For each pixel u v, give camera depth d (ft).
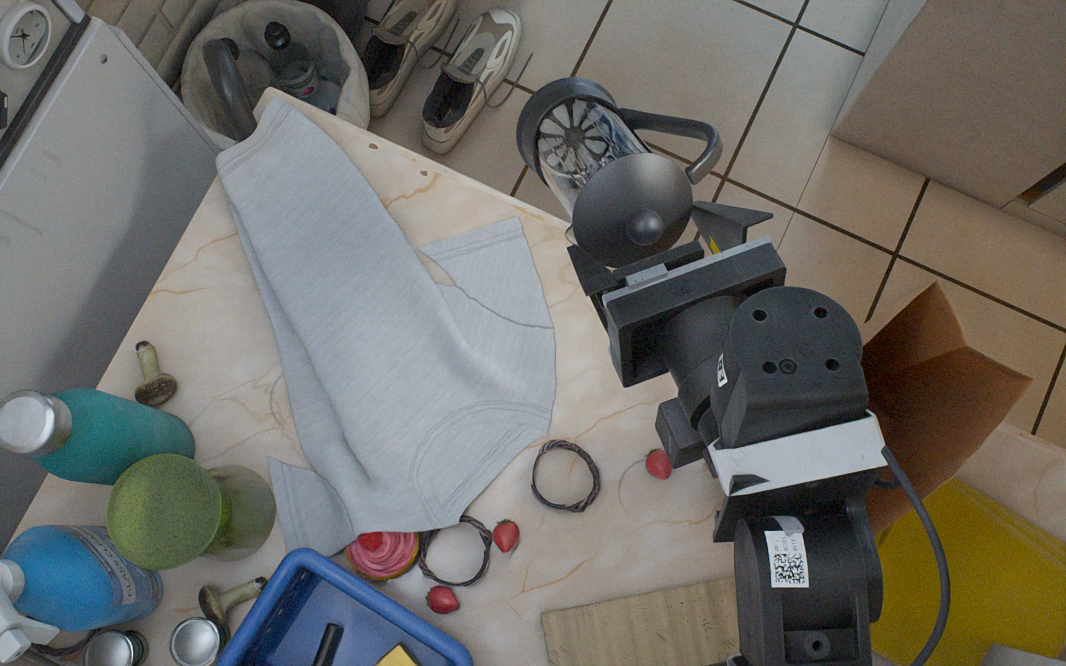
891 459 1.517
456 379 3.164
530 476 3.122
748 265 1.897
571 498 3.110
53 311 3.418
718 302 1.883
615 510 3.103
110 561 2.780
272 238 3.216
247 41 5.786
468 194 3.293
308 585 3.036
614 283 1.909
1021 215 6.302
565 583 3.062
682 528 3.093
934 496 3.065
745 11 6.618
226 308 3.221
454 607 2.976
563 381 3.178
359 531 2.841
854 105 5.990
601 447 3.139
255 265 3.213
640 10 6.619
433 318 3.151
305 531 3.082
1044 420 6.116
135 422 2.676
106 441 2.531
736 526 1.731
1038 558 3.038
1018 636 2.942
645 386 3.175
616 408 3.162
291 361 3.154
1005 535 3.052
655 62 6.550
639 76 6.532
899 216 6.356
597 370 3.184
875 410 3.159
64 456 2.434
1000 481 3.121
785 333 1.575
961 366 2.486
